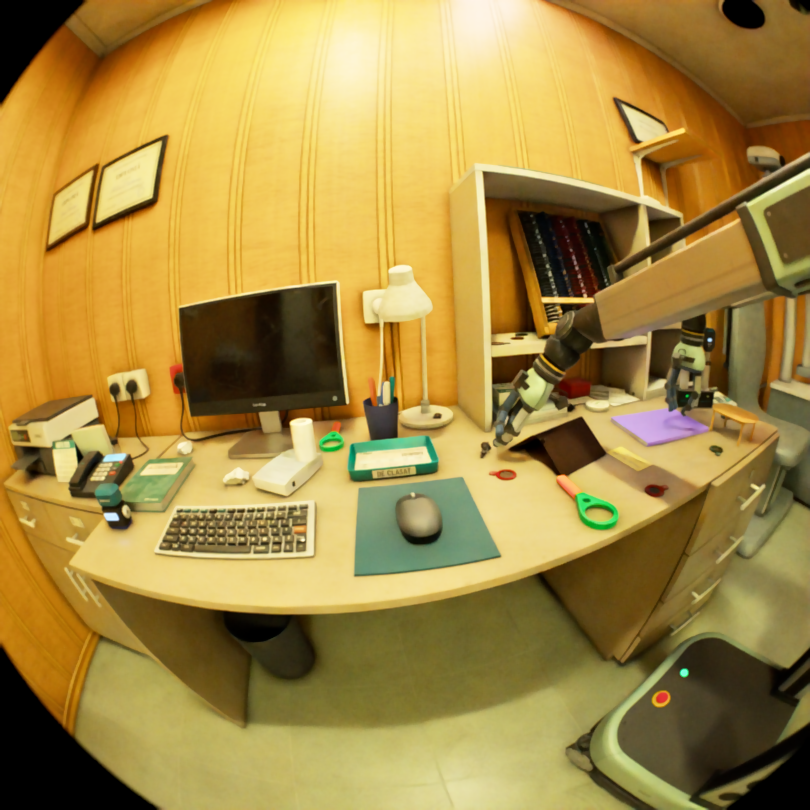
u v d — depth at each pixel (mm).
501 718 541
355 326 884
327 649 801
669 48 777
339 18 593
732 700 200
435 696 641
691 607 630
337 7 569
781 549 753
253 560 359
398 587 340
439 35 699
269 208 748
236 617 680
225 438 770
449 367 975
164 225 658
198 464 615
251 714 450
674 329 955
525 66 794
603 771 217
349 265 844
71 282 556
